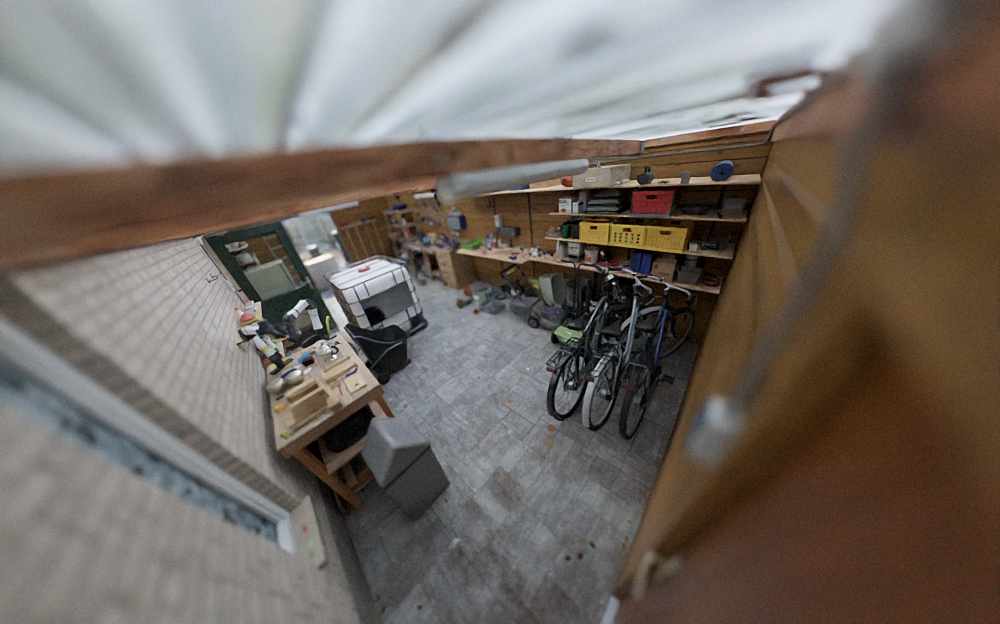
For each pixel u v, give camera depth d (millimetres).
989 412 102
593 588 1296
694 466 700
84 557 424
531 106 686
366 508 1822
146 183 382
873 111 226
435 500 1822
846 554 192
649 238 2269
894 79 210
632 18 261
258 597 716
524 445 2124
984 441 99
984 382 107
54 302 655
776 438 351
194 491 882
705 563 453
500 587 1355
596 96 587
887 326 228
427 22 242
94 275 860
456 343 3610
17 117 277
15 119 276
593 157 1626
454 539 1591
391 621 1281
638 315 2475
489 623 1234
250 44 207
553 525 1586
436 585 1395
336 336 2285
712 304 2538
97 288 843
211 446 987
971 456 137
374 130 689
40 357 612
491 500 1775
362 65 327
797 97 904
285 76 262
